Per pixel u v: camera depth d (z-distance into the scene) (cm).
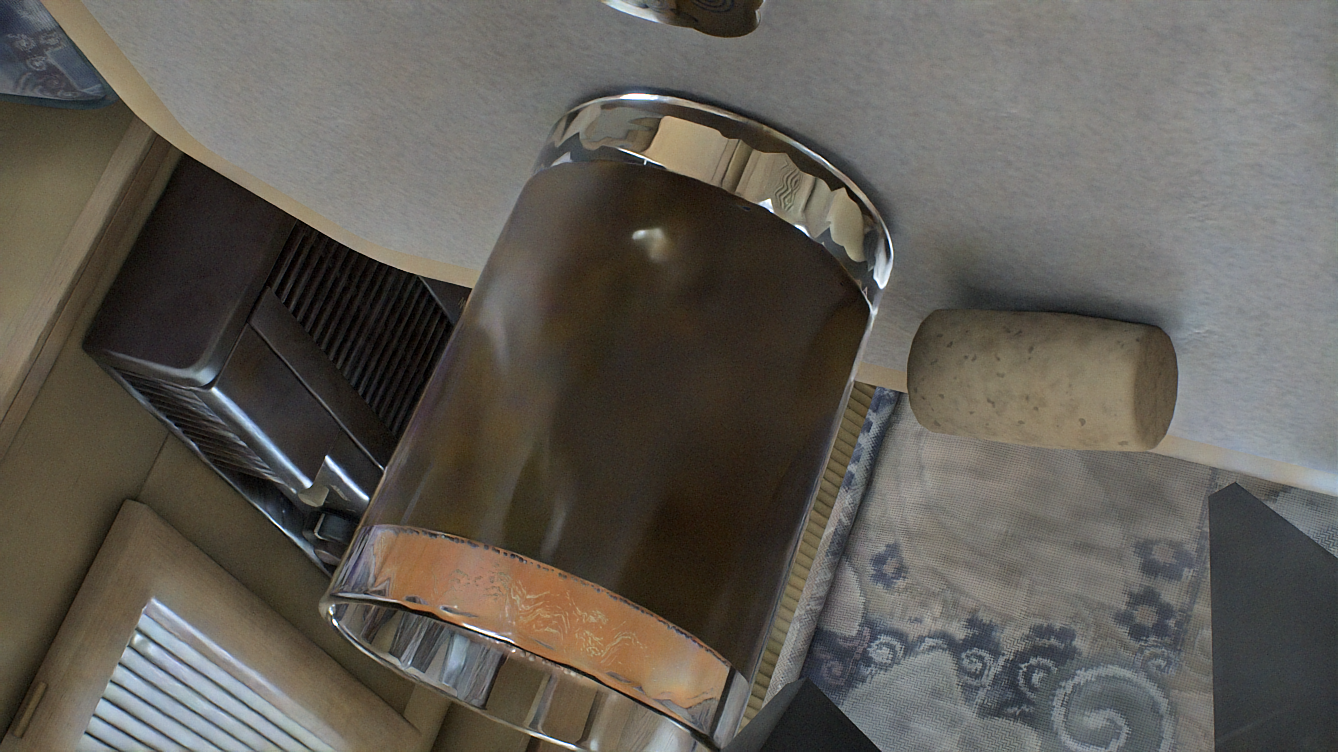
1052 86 26.7
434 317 131.0
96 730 118.4
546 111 32.9
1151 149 27.2
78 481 112.5
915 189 30.7
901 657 73.9
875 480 78.7
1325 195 26.6
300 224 112.9
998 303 33.2
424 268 42.2
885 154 30.0
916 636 74.1
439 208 38.4
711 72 29.7
